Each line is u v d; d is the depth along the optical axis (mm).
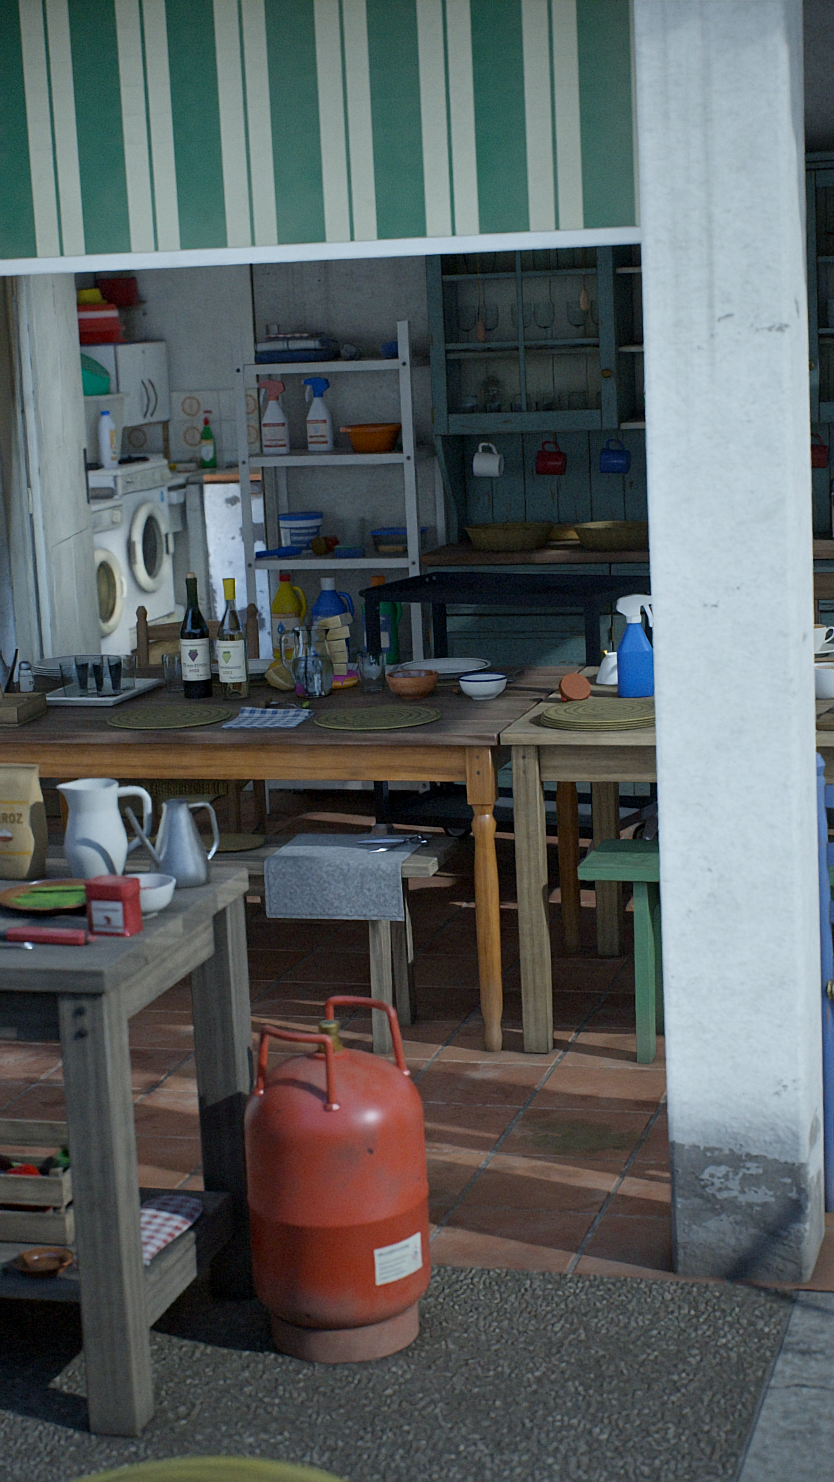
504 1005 6105
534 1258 4533
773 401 4097
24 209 4692
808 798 4330
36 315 9102
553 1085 5489
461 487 8352
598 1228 4660
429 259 7983
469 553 8005
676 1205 4408
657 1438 3816
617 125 4363
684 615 4204
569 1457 3769
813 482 8086
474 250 4474
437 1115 5329
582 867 5568
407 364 8007
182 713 5993
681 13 4021
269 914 5767
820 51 7846
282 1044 5878
